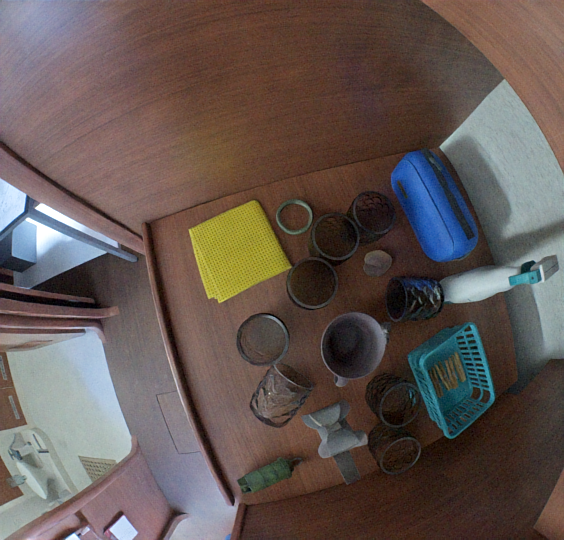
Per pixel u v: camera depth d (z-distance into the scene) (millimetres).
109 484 741
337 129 397
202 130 312
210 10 152
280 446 411
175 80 219
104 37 130
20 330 729
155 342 1311
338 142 438
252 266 471
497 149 391
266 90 277
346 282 476
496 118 351
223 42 193
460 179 530
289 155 439
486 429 335
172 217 505
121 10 111
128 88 202
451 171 529
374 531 220
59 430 1142
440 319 458
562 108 58
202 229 482
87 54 136
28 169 209
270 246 477
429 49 235
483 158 439
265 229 484
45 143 202
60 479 929
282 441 414
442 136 493
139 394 1245
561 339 333
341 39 218
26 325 720
